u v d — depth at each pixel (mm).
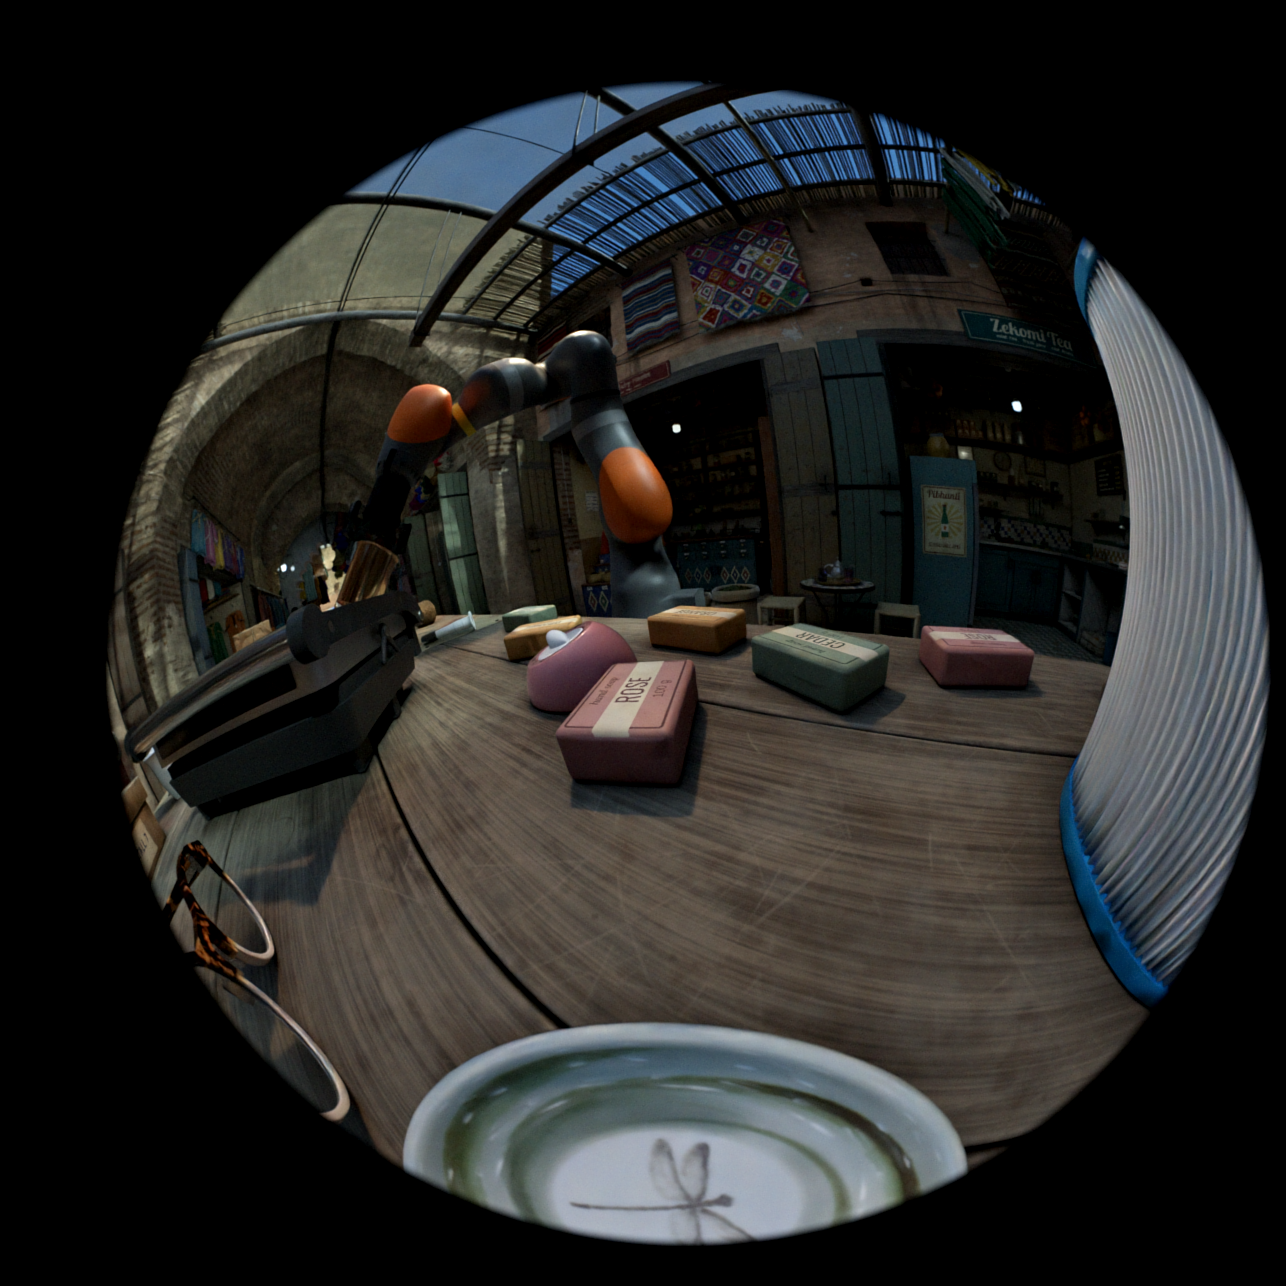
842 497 1926
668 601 744
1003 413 1947
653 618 299
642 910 80
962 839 78
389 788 138
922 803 99
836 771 127
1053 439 1552
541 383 498
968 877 65
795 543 2305
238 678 57
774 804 117
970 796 94
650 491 611
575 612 4015
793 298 1399
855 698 167
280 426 1427
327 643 101
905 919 61
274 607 3226
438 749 169
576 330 2417
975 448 2400
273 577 3575
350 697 128
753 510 4341
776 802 117
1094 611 1535
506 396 446
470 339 2032
